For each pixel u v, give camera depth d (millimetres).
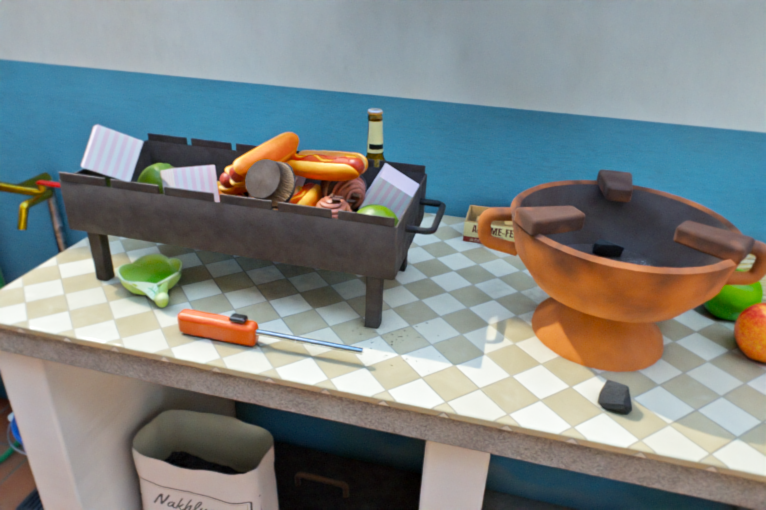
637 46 962
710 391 721
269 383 730
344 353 758
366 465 1491
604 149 1045
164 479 1053
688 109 984
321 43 1084
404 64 1064
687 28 934
